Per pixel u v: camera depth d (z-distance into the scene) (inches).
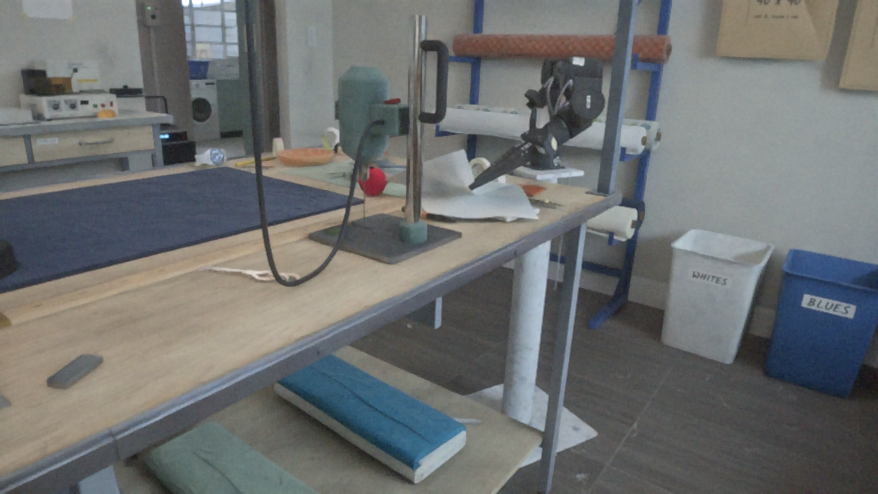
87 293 25.35
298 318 24.35
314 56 144.70
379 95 32.91
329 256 30.07
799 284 80.39
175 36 199.39
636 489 62.47
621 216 97.48
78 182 48.48
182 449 52.01
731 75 93.78
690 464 66.64
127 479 50.54
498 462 54.91
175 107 205.60
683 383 84.29
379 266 30.83
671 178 104.05
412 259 32.08
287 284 26.75
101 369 19.77
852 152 85.77
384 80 32.98
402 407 56.57
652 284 110.49
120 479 50.48
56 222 35.81
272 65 235.79
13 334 21.91
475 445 57.31
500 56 112.81
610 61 100.42
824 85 85.96
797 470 65.67
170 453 51.49
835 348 79.59
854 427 74.00
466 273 30.75
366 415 54.96
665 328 95.36
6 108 87.27
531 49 107.09
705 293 89.29
